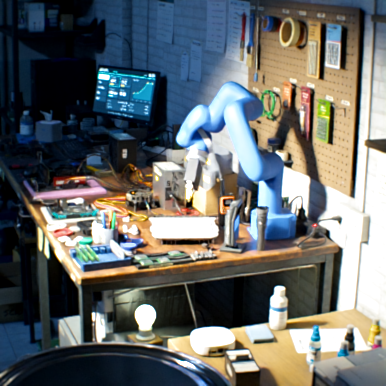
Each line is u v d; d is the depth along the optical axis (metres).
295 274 2.979
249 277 3.367
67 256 2.493
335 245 2.639
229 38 3.358
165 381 1.806
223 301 3.653
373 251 2.477
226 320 3.638
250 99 2.641
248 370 2.046
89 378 1.810
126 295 2.712
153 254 2.503
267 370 2.161
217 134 3.565
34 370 1.838
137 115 4.168
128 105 4.213
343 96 2.529
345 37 2.485
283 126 2.930
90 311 2.382
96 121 4.743
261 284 3.262
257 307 3.315
